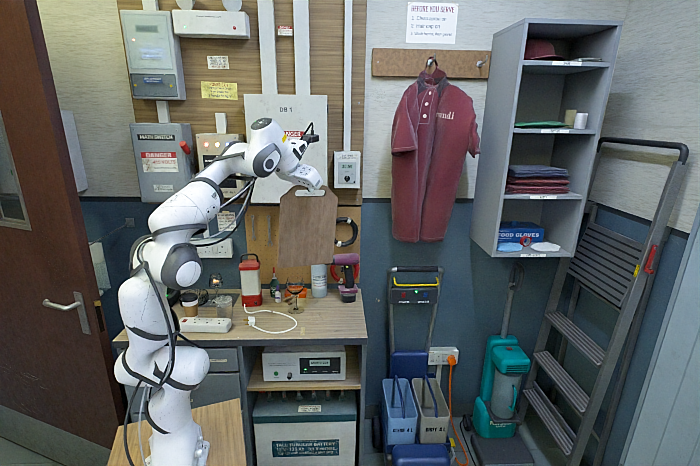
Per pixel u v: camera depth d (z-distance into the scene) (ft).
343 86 5.179
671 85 4.421
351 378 5.325
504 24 5.084
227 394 5.004
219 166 3.654
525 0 5.006
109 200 5.576
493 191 5.087
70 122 5.134
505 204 5.849
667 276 4.472
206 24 4.670
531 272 6.265
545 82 5.315
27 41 3.680
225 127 5.201
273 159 3.658
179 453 3.495
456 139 4.898
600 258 5.306
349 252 5.950
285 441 5.365
